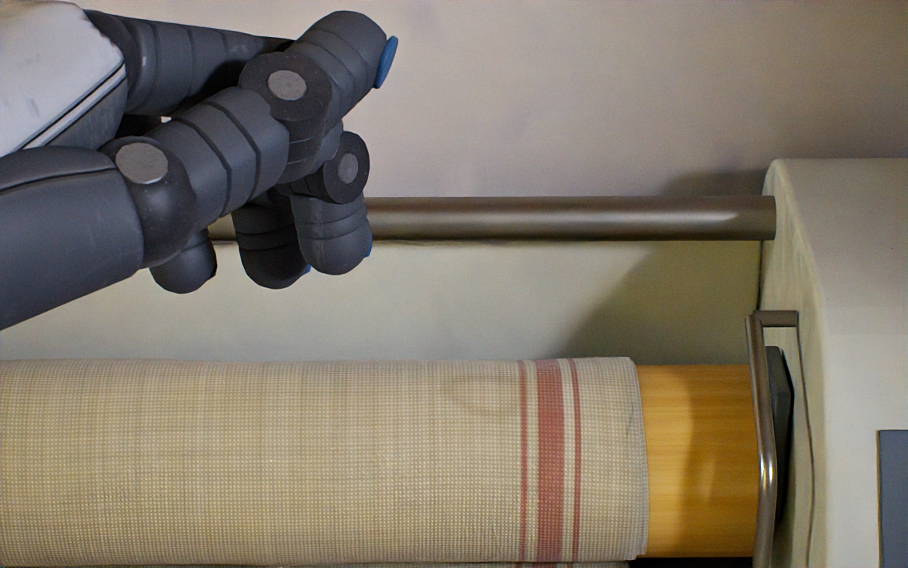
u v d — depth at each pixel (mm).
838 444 1026
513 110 1221
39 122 570
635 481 1095
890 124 1228
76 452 1093
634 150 1233
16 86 568
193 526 1101
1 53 573
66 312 1214
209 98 607
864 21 1201
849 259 1070
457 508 1099
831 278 1056
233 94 605
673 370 1130
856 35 1204
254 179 605
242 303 1213
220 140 594
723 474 1099
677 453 1100
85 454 1093
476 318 1219
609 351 1229
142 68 602
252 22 1197
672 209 1157
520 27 1200
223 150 593
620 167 1237
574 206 1157
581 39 1203
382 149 1231
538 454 1096
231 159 594
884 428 1027
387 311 1216
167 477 1094
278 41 644
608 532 1105
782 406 1105
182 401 1104
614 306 1216
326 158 665
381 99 1218
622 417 1101
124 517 1098
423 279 1208
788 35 1204
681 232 1159
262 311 1215
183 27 620
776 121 1226
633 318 1220
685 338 1226
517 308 1216
